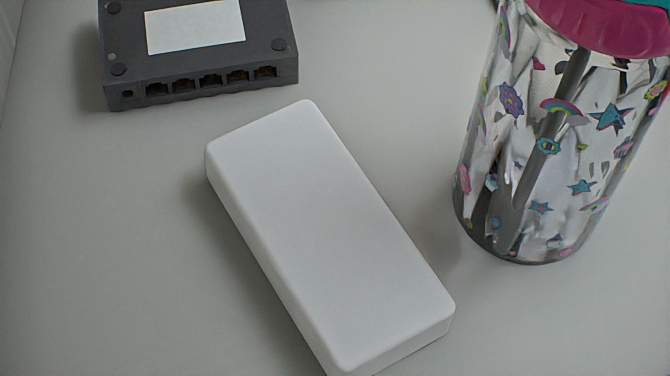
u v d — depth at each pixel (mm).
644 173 446
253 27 454
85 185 427
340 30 485
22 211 417
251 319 395
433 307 375
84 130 443
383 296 377
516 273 413
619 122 313
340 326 369
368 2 497
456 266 414
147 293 399
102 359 381
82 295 396
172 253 410
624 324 402
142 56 441
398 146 447
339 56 476
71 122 446
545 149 334
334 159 411
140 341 387
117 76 434
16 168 430
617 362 391
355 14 492
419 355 390
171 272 405
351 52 477
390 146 447
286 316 397
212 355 385
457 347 393
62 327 387
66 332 386
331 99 460
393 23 490
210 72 441
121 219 418
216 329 392
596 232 427
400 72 472
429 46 482
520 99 323
